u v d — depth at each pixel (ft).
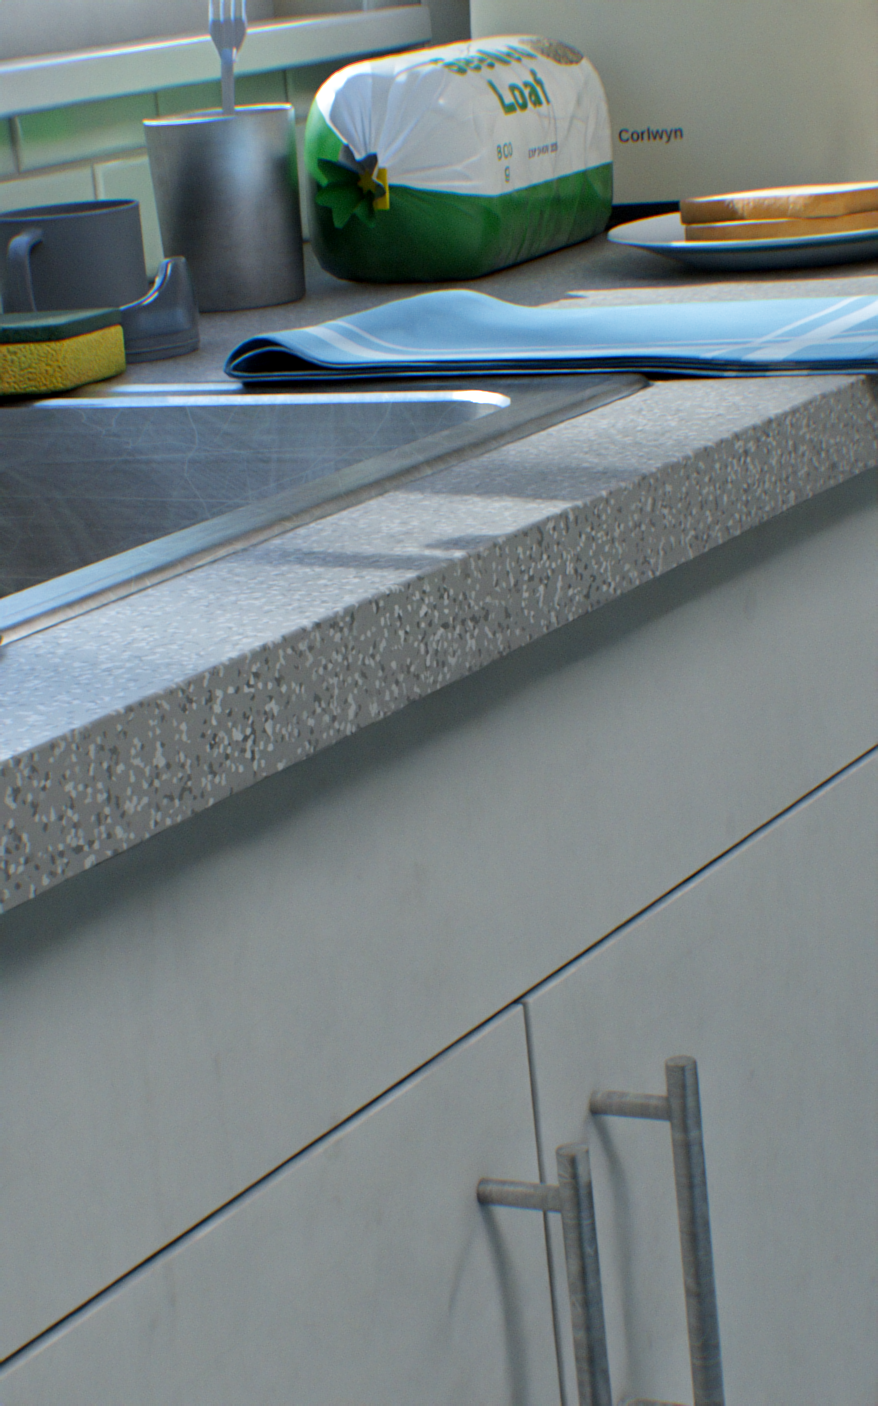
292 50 7.004
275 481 4.990
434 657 3.617
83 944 3.292
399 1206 3.854
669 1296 4.499
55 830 3.019
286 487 4.983
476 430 4.456
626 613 4.326
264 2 7.552
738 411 4.447
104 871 3.320
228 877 3.518
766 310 5.277
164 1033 3.421
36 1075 3.230
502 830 4.047
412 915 3.861
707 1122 4.590
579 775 4.222
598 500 3.950
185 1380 3.473
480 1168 4.023
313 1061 3.679
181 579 3.687
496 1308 4.068
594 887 4.268
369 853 3.772
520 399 4.692
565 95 6.496
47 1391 3.261
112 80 6.441
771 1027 4.772
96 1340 3.331
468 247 6.201
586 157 6.577
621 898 4.337
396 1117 3.842
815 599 4.868
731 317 5.239
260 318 6.002
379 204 6.150
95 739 3.070
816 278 5.777
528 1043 4.135
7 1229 3.197
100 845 3.081
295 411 4.952
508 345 5.170
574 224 6.558
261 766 3.319
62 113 6.469
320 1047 3.691
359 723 3.483
